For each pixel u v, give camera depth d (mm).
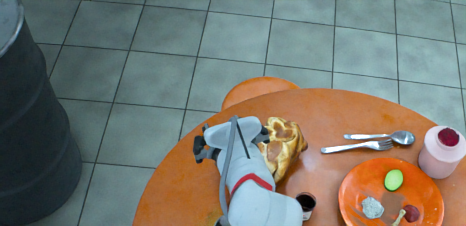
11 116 1536
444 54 2664
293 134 1282
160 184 1250
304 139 1314
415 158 1394
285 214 779
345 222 1248
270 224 769
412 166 1350
